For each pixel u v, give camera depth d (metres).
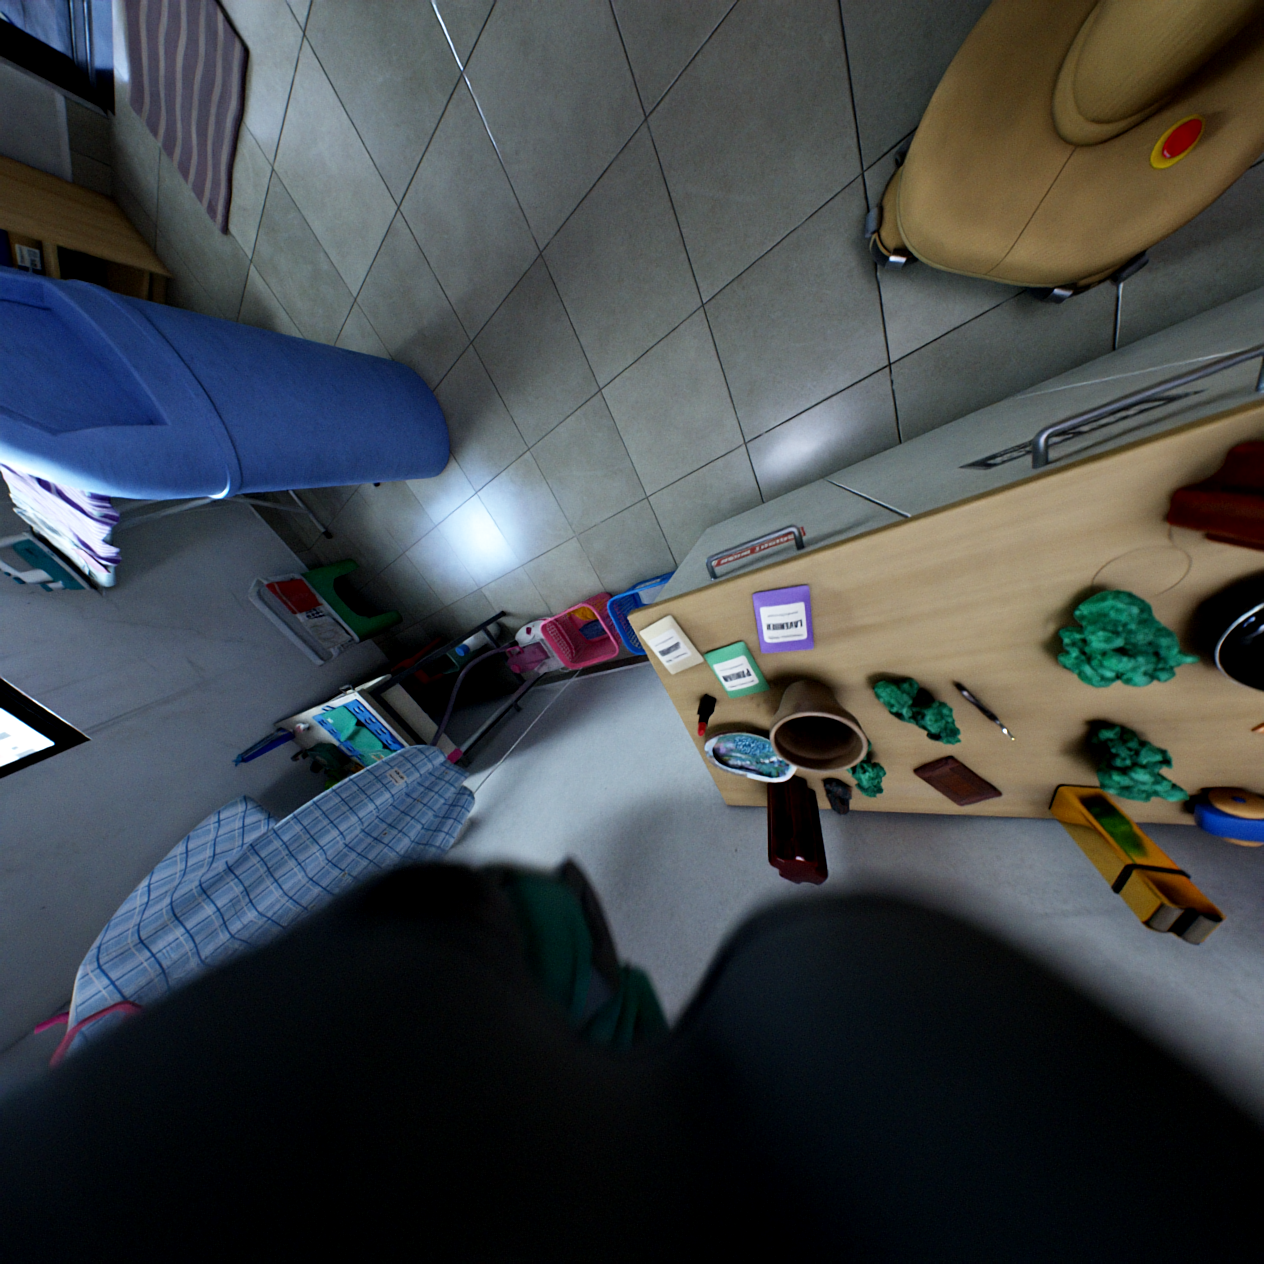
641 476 1.202
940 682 0.401
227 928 0.501
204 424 0.782
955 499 0.369
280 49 0.931
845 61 0.647
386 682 1.279
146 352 0.701
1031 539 0.304
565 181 0.871
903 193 0.581
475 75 0.828
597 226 0.895
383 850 0.665
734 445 1.050
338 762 1.632
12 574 1.283
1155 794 0.343
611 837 0.767
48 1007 1.220
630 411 1.103
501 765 1.321
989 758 0.431
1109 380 0.501
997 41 0.468
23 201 1.172
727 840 0.636
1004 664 0.367
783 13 0.644
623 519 1.314
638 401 1.079
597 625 1.621
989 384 0.800
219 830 0.539
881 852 0.510
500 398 1.232
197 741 1.644
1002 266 0.577
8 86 1.065
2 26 1.024
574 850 0.783
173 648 1.651
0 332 0.619
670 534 1.279
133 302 0.724
